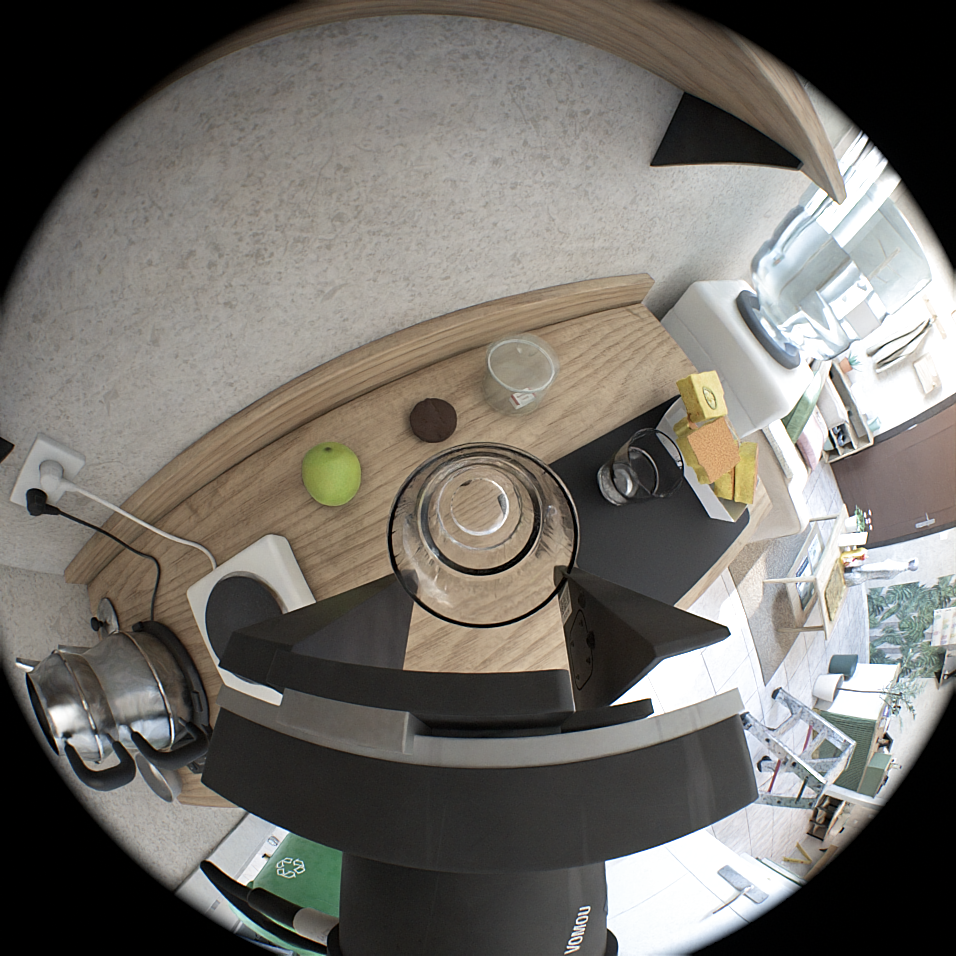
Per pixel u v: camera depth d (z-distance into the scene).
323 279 0.218
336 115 0.084
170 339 0.156
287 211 0.138
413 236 0.224
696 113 0.096
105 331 0.093
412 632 0.304
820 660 1.150
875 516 1.195
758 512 0.392
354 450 0.352
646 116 0.127
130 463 0.209
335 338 0.294
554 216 0.260
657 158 0.183
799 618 1.060
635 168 0.204
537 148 0.166
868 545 1.296
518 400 0.373
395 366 0.360
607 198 0.248
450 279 0.300
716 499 0.333
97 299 0.068
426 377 0.388
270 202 0.122
